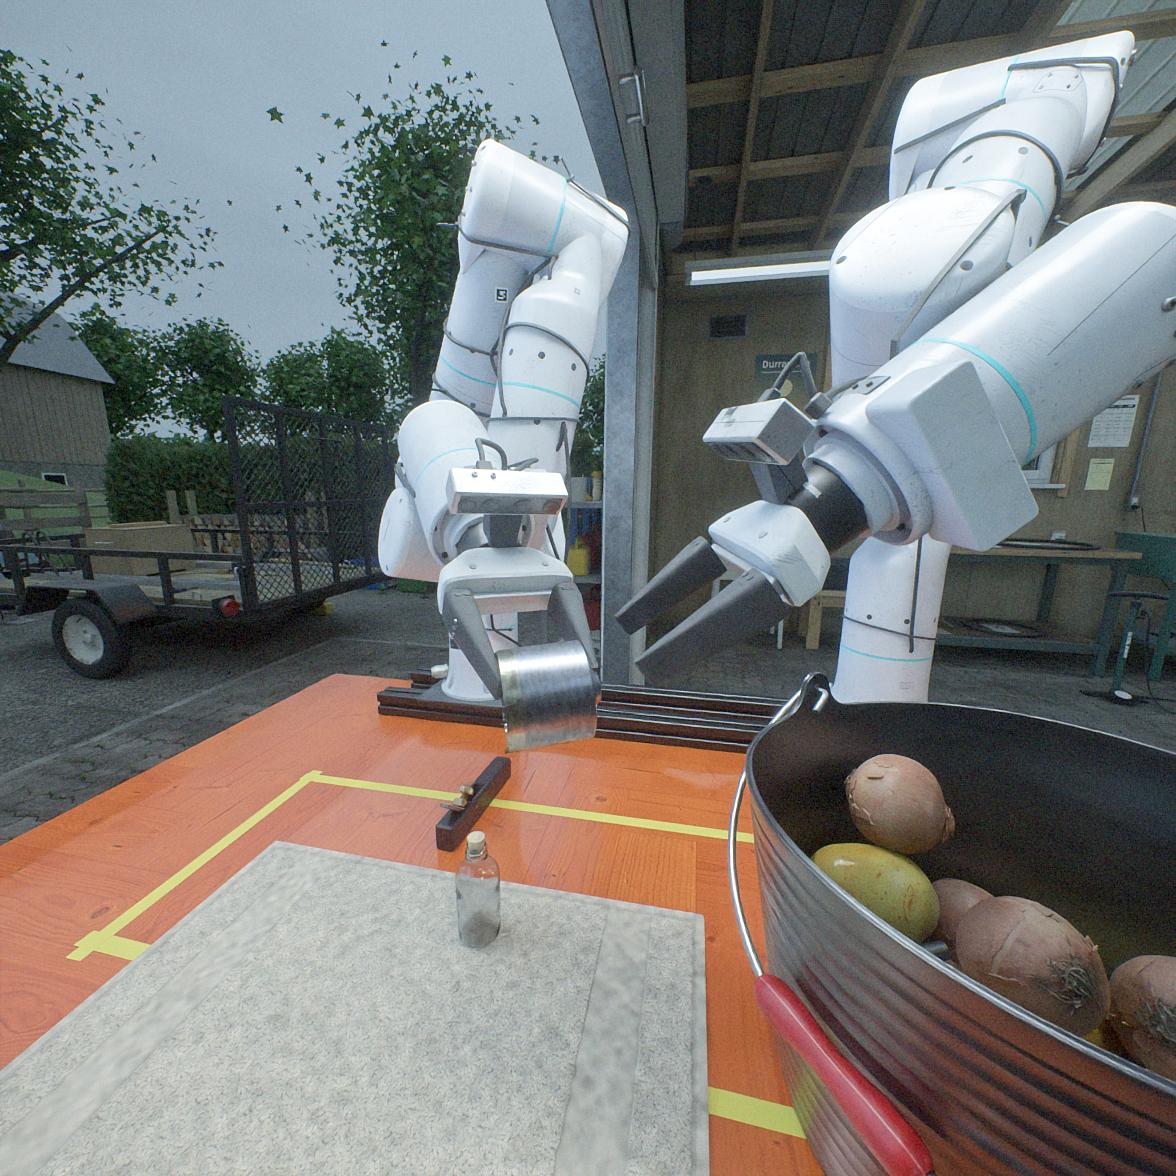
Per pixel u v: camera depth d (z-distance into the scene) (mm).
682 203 2336
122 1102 345
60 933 479
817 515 300
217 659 3607
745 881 546
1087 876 393
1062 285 266
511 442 584
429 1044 381
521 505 395
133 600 3107
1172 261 254
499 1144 324
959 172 455
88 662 3186
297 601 3422
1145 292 256
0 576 4166
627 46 1484
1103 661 3284
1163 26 2108
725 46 2282
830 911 244
